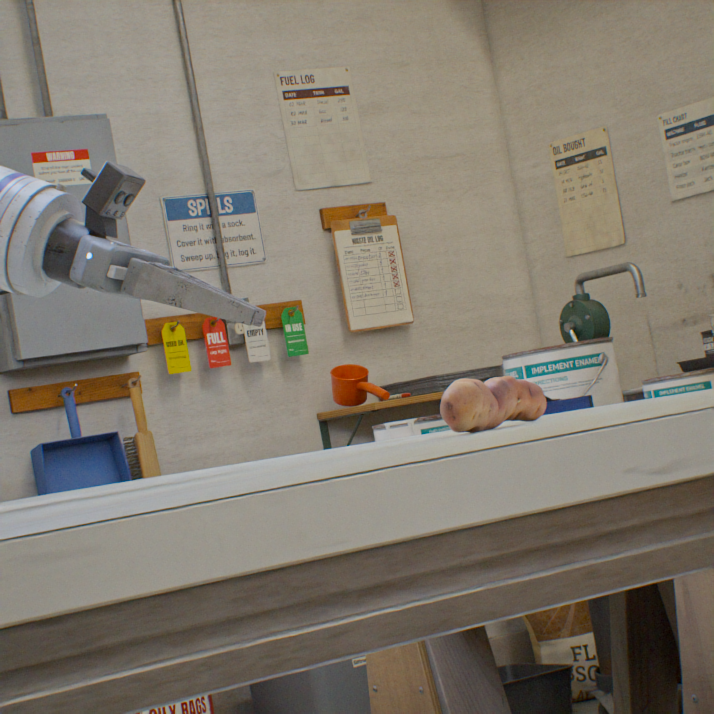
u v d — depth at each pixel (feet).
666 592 9.446
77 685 2.753
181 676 2.842
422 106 20.139
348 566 3.025
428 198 20.035
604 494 3.284
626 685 9.770
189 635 2.897
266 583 2.940
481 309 20.214
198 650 2.902
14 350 17.089
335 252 19.152
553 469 3.230
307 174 19.285
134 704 2.796
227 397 18.518
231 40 19.033
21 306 17.059
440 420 9.267
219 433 18.426
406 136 19.986
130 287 5.661
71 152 17.494
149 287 5.653
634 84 19.057
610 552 3.364
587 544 3.338
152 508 2.950
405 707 8.810
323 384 19.096
